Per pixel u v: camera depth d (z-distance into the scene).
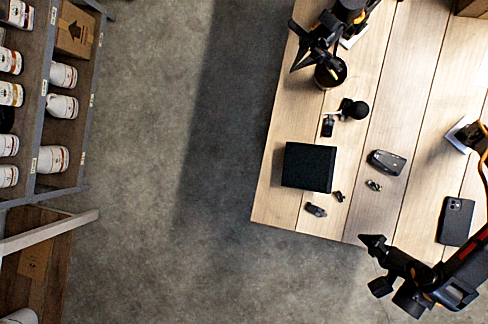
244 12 1.859
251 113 1.894
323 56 0.685
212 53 1.906
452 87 0.918
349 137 0.972
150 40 1.960
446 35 0.911
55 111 1.767
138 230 2.060
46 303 1.950
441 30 0.912
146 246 2.059
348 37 0.928
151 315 2.087
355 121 0.966
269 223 1.029
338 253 1.870
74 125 1.927
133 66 1.989
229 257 1.976
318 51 0.684
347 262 1.865
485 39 0.896
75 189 1.951
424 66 0.925
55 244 1.912
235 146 1.922
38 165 1.751
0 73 1.552
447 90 0.920
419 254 0.963
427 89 0.928
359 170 0.974
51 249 1.919
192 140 1.962
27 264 1.950
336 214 0.994
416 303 0.651
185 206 1.998
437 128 0.931
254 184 1.920
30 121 1.545
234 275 1.979
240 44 1.876
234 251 1.968
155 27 1.950
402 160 0.924
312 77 0.977
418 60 0.927
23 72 1.532
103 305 2.138
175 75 1.951
